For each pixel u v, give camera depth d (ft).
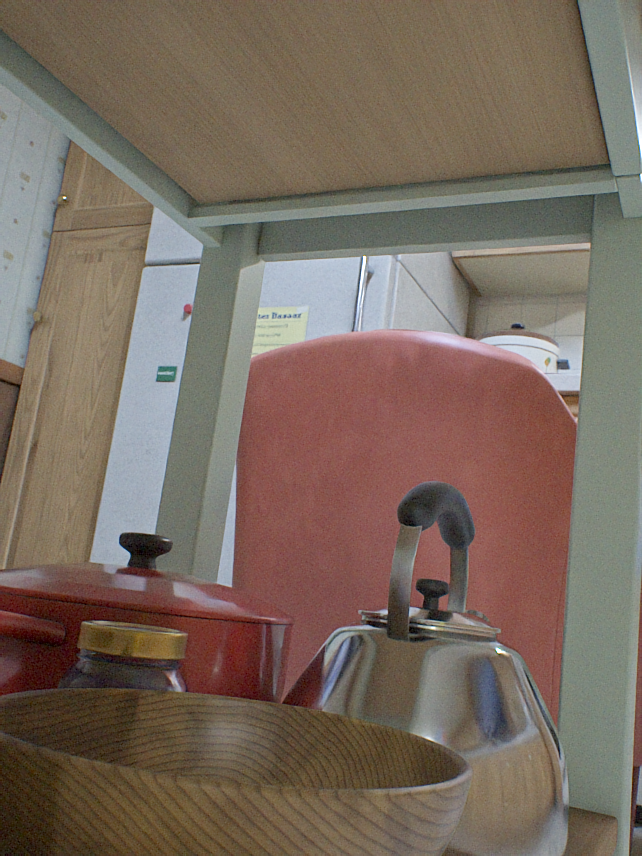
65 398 8.359
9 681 1.704
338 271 6.854
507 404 3.752
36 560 8.028
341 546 3.906
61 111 2.319
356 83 2.073
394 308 6.817
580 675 2.240
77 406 8.271
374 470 3.833
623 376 2.375
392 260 6.734
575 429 3.946
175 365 7.313
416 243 2.847
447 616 1.764
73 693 1.285
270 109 2.233
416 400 3.768
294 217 2.751
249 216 2.787
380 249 2.911
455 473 3.719
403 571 1.708
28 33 2.054
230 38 1.968
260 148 2.436
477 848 1.502
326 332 6.766
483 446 3.735
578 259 7.743
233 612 1.821
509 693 1.662
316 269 6.947
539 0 1.725
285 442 4.297
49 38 2.062
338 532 3.932
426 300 7.538
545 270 8.073
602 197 2.524
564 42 1.837
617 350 2.399
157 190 2.716
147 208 8.499
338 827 0.837
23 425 8.498
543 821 1.583
